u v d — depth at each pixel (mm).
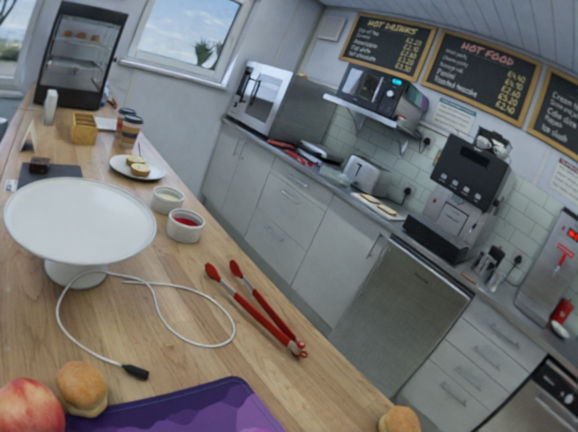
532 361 1052
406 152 2184
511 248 1636
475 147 1352
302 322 634
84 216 463
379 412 467
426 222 1573
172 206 802
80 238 412
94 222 462
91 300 449
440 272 1472
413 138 2141
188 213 782
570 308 1204
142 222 527
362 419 443
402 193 2202
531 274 1317
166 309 515
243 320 573
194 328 504
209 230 831
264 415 394
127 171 937
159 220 771
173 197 865
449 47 1872
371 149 2396
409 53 2111
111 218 495
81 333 383
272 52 2698
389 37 2224
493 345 1213
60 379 265
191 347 464
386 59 2260
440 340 1391
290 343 535
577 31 852
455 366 1342
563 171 1375
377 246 1716
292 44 2769
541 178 1492
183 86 2383
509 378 1123
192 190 2995
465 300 1310
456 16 1634
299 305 2204
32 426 178
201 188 3049
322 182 1948
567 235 1171
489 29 1533
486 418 1208
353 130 2514
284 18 2552
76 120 1051
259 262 2513
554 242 1228
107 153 1018
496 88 1659
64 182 521
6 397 181
